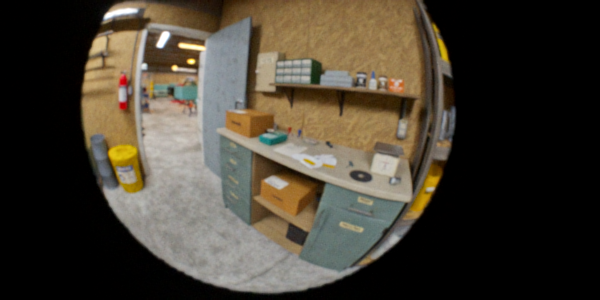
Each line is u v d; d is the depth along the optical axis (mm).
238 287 360
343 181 563
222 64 1796
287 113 1367
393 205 393
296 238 877
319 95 1149
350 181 553
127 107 1389
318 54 1133
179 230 904
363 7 824
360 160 759
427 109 528
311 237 673
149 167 1817
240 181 1119
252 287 391
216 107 1914
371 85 771
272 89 1351
